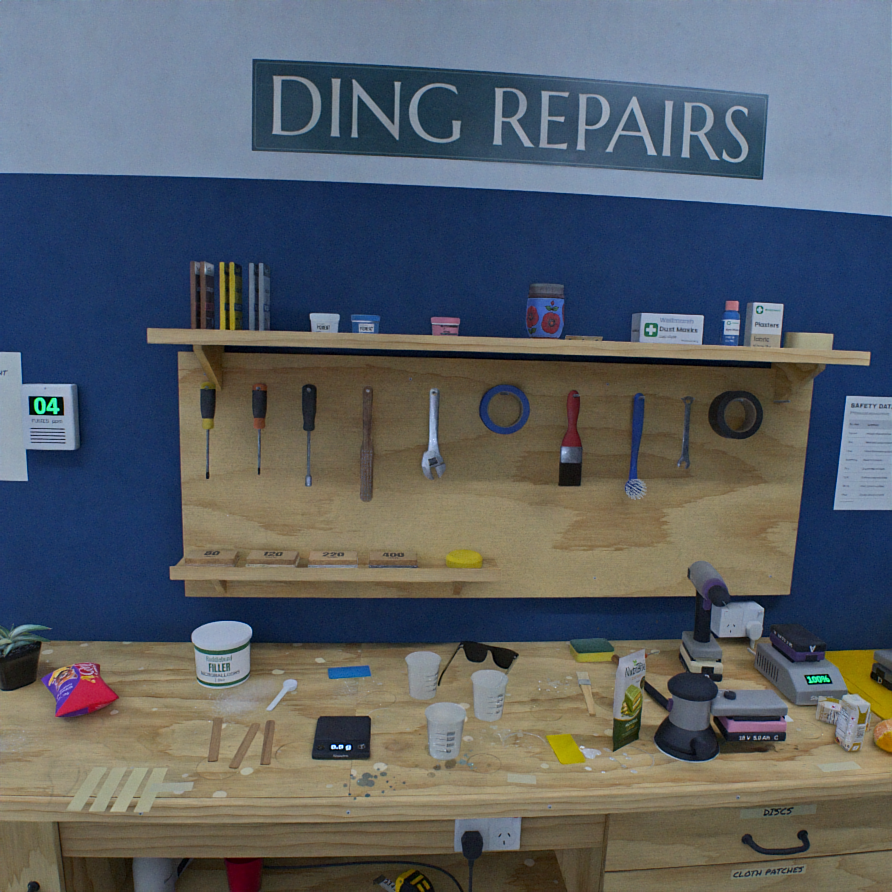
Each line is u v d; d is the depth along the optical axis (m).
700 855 1.245
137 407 1.630
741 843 1.249
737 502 1.760
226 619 1.727
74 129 1.524
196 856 1.182
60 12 1.482
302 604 1.738
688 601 1.824
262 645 1.728
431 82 1.572
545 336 1.535
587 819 1.233
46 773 1.184
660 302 1.696
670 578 1.776
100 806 1.108
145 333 1.606
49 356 1.595
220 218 1.581
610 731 1.392
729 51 1.617
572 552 1.743
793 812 1.248
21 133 1.515
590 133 1.619
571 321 1.685
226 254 1.595
